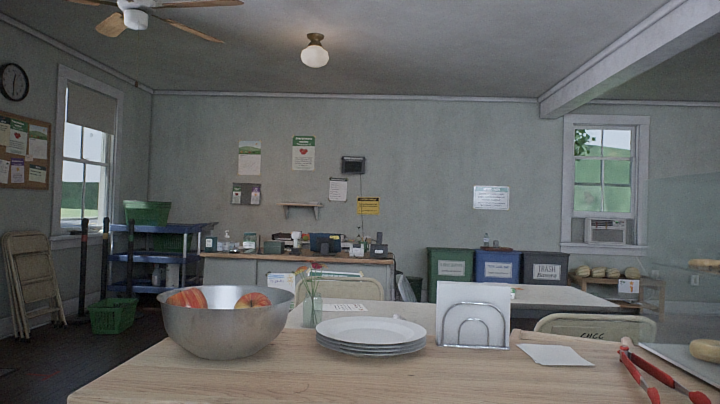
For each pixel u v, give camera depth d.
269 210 6.113
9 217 3.944
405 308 2.021
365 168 6.057
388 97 6.028
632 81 5.083
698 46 3.989
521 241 5.936
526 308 2.231
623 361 0.906
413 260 6.003
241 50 4.500
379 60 4.660
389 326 1.044
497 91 5.696
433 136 6.018
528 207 5.939
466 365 0.886
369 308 1.996
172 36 4.182
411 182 6.022
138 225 5.284
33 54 4.148
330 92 6.030
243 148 6.145
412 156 6.028
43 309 4.158
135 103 5.827
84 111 4.858
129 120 5.706
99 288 5.219
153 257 5.159
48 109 4.352
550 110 5.551
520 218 5.942
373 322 1.060
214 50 4.527
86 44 4.479
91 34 4.202
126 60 4.949
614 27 3.649
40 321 4.314
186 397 0.697
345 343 0.903
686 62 4.407
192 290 0.891
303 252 4.093
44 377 3.088
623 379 0.839
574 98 4.862
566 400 0.735
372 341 0.946
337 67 4.941
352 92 5.990
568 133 5.910
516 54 4.346
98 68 5.071
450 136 6.007
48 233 4.405
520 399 0.733
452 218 5.986
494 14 3.485
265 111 6.140
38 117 4.232
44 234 4.257
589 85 4.478
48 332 4.120
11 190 3.956
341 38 4.089
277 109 6.132
